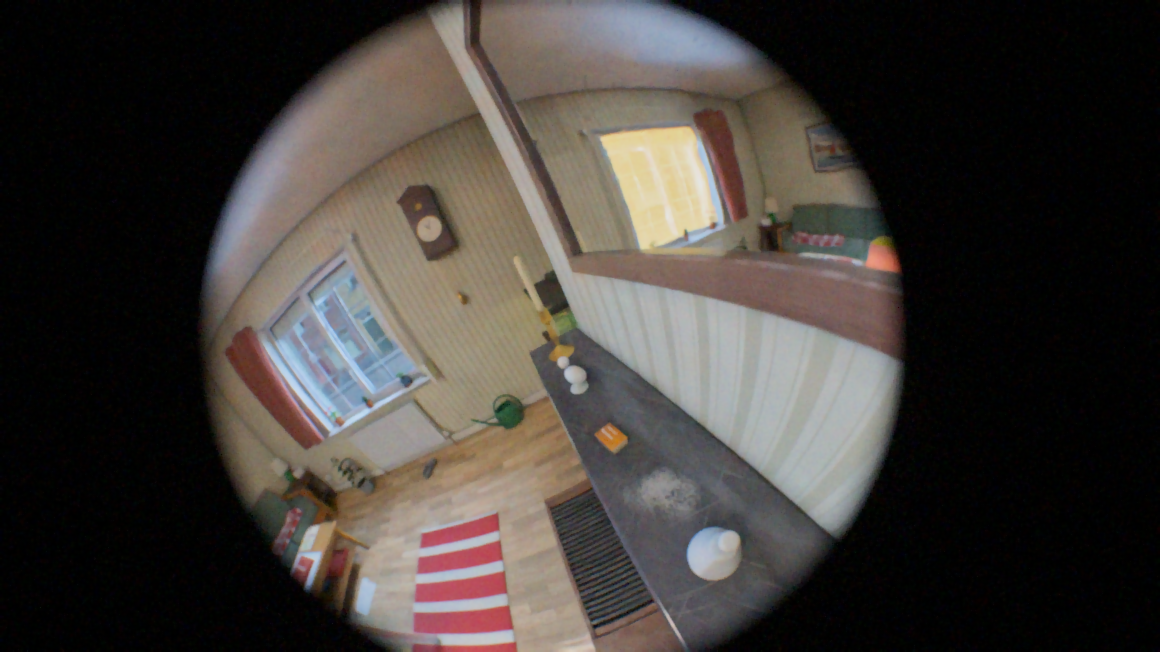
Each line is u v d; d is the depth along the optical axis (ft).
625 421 1.267
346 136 2.391
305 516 3.727
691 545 0.542
